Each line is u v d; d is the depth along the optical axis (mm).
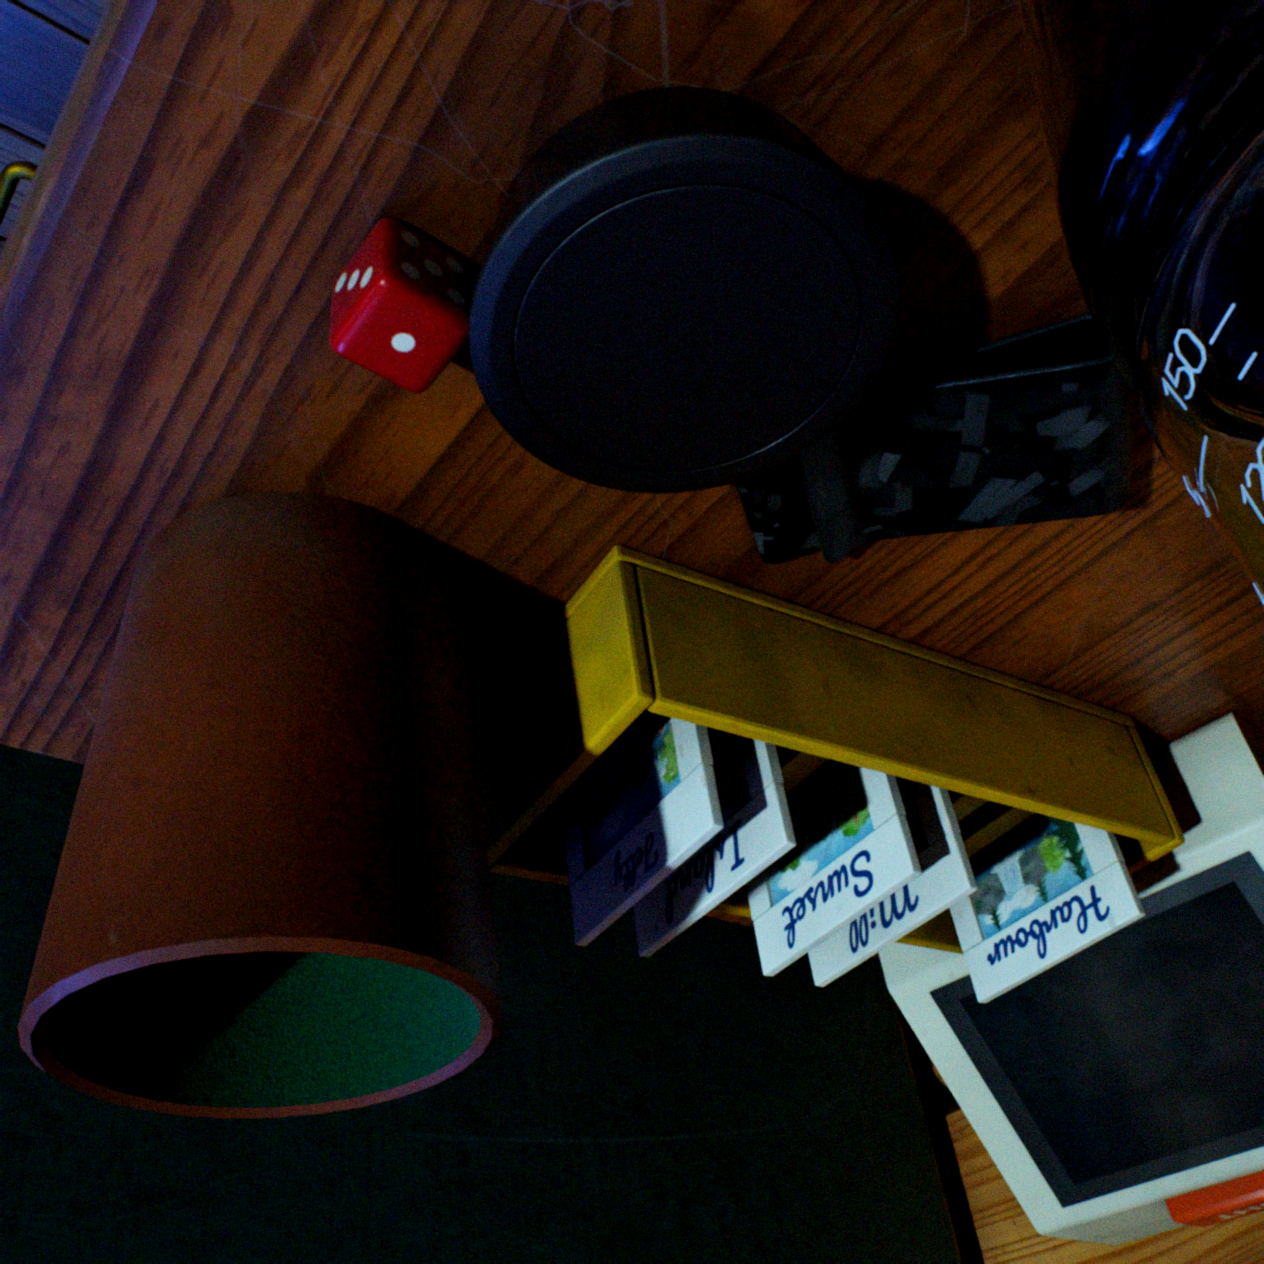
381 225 170
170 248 173
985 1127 339
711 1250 409
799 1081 479
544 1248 371
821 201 154
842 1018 515
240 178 166
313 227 173
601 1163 400
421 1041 207
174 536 210
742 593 244
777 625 244
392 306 166
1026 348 203
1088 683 289
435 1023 206
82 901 167
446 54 156
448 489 216
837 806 260
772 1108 462
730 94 163
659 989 459
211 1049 207
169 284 177
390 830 175
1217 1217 315
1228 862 294
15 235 172
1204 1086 306
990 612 263
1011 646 274
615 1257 384
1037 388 199
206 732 178
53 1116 307
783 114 167
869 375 177
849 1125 482
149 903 160
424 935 169
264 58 153
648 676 214
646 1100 426
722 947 493
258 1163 332
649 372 172
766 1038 480
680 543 234
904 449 213
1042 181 181
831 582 248
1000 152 176
